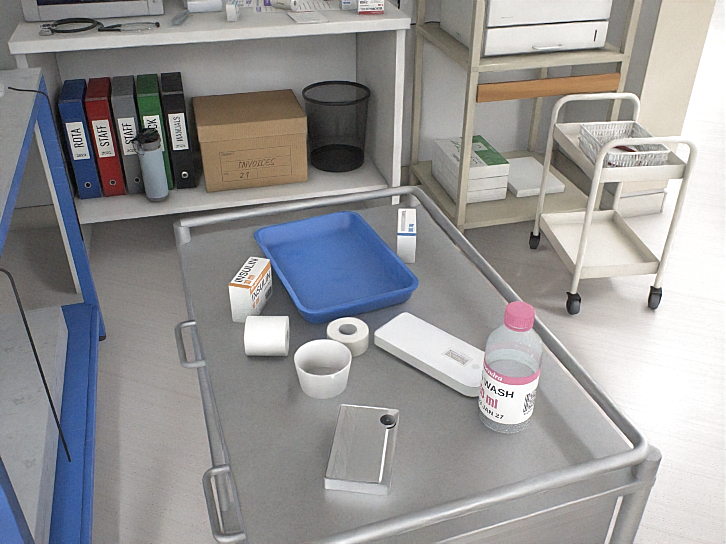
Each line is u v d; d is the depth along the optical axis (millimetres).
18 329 1952
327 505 706
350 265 1074
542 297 2526
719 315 2439
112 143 2483
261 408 820
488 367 755
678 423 2006
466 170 2557
